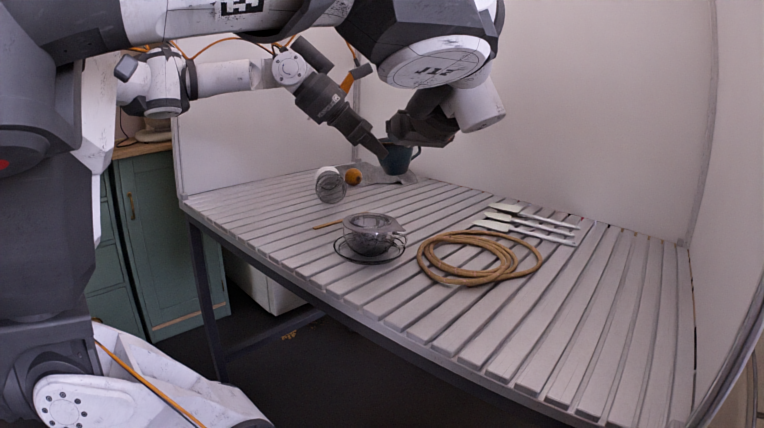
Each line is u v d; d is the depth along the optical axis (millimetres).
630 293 590
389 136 654
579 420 354
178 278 1555
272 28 188
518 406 419
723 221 468
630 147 859
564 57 920
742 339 218
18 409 239
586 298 581
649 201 852
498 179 1150
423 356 495
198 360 1454
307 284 638
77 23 117
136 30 141
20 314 241
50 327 282
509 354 454
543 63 965
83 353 344
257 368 1460
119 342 452
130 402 350
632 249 810
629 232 888
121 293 1345
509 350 462
